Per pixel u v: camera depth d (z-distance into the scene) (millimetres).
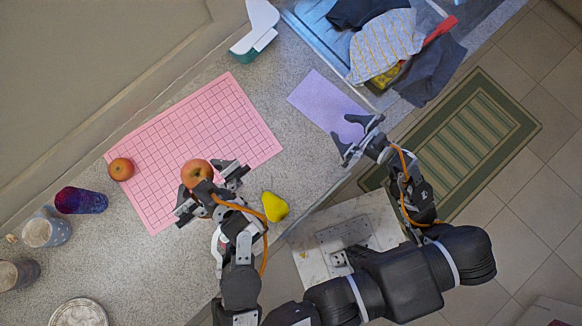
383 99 1110
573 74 2094
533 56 2115
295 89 1116
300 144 1087
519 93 2073
